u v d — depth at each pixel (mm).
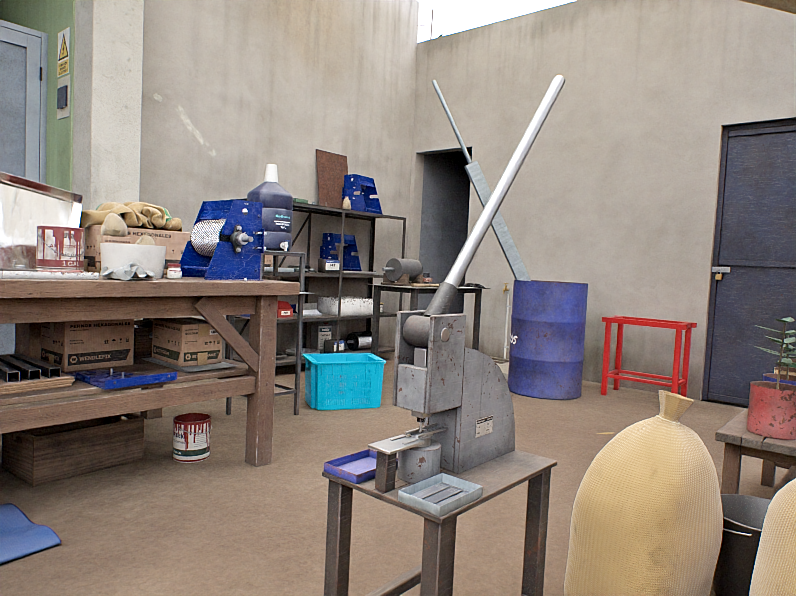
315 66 5381
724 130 4543
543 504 1371
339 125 5657
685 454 1572
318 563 1856
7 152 4038
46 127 4198
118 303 2196
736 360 4516
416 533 2097
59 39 4018
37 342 2634
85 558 1818
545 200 5472
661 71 4792
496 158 5809
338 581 1239
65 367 2445
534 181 5543
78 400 2100
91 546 1893
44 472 2363
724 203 4557
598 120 5137
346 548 1250
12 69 4025
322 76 5452
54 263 2337
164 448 2875
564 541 2091
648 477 1538
